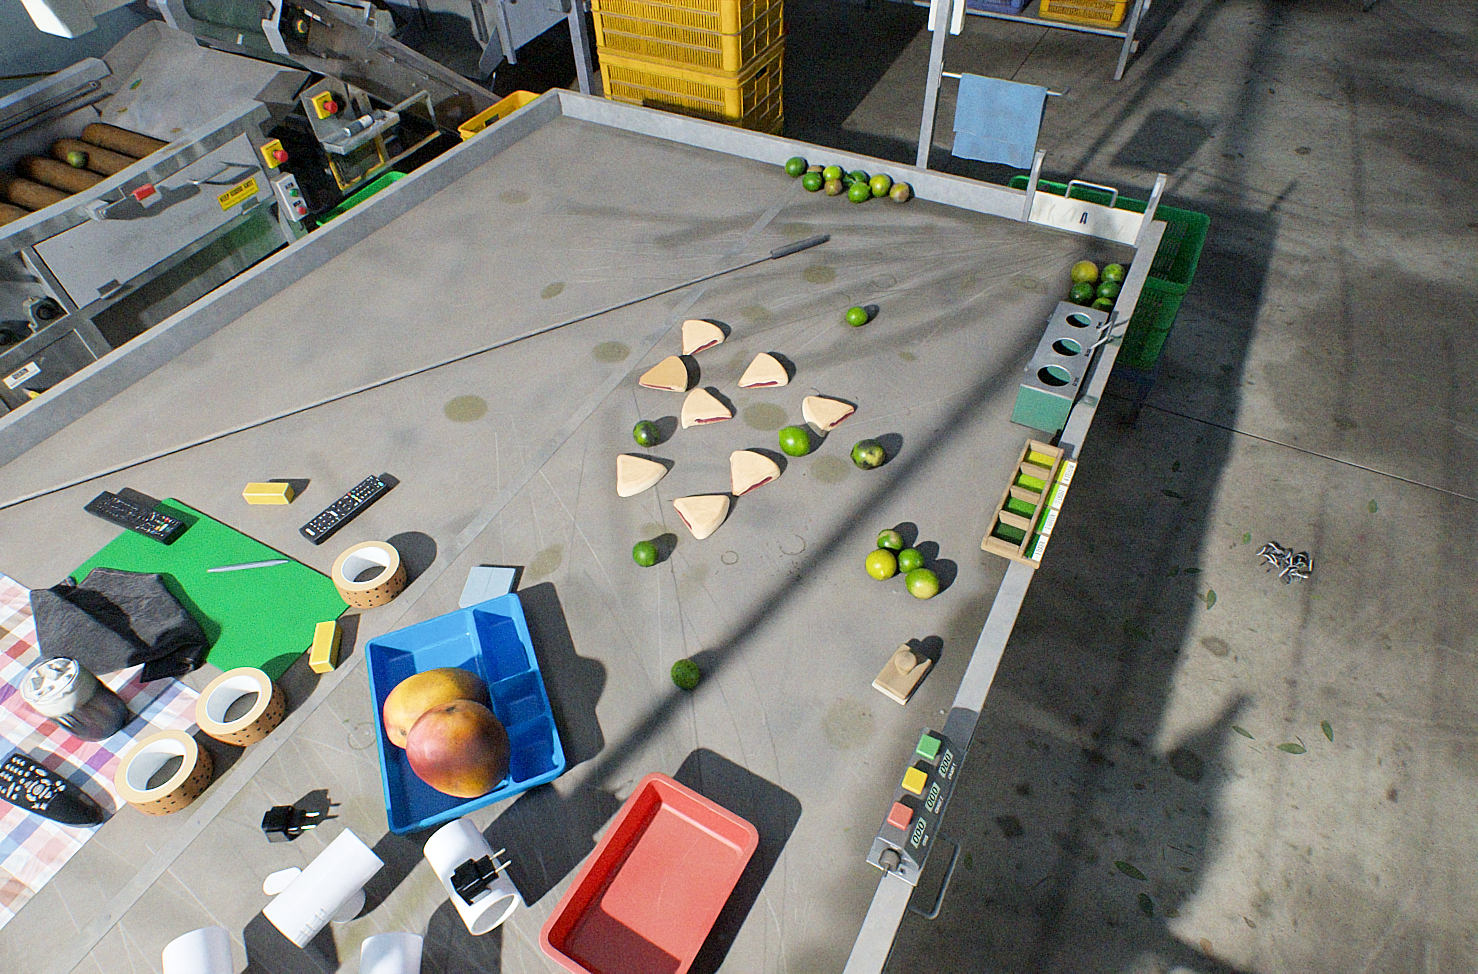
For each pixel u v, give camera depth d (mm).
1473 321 3026
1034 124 2075
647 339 1945
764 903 1143
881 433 1725
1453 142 3869
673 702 1343
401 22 4944
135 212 2548
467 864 1045
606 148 2555
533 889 1164
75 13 509
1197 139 3953
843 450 1696
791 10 5143
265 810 1248
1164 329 2476
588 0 3441
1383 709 2065
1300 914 1771
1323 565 2350
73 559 1569
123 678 1399
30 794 1248
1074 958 1729
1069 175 3770
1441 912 1766
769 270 2113
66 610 1434
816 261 2133
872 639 1408
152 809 1227
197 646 1420
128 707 1364
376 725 1277
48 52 3520
